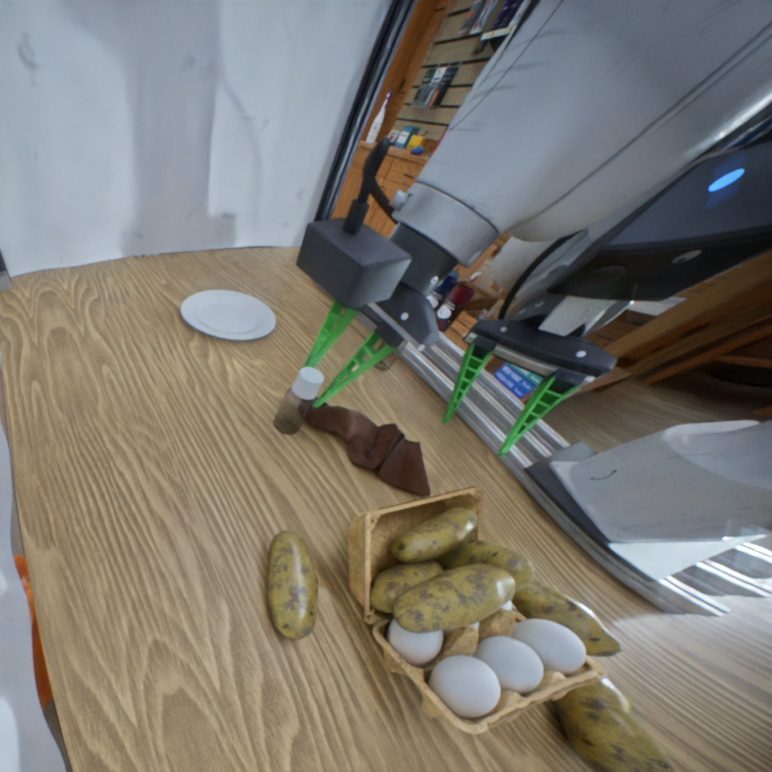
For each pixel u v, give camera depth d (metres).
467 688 0.165
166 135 0.441
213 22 0.365
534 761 0.208
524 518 0.329
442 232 0.164
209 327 0.460
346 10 0.404
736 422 0.279
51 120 0.382
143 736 0.218
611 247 0.173
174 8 0.350
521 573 0.186
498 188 0.144
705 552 0.285
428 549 0.230
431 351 0.468
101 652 0.247
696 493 0.250
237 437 0.364
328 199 0.584
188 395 0.395
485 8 2.146
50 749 0.199
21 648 0.225
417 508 0.275
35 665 0.542
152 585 0.276
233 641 0.255
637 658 0.251
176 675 0.241
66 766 0.835
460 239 0.163
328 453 0.359
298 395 0.317
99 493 0.319
